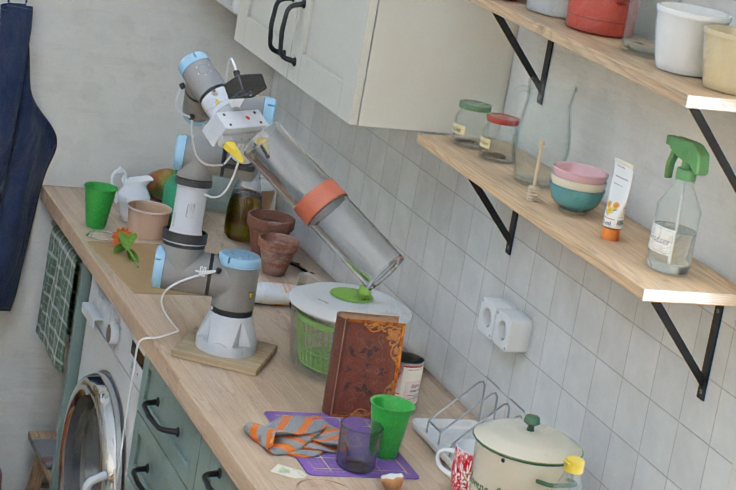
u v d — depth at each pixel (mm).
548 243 3796
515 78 4010
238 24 4662
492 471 3383
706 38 3076
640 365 3438
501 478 3372
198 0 5264
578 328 3656
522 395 3842
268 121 3896
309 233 5008
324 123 4978
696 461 3245
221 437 3697
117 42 5223
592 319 3610
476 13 3975
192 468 3897
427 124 3999
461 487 3577
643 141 3511
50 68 5184
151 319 4304
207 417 3786
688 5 3250
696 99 3010
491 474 3385
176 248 4080
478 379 4029
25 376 5363
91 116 5249
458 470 3578
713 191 3283
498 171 3705
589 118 3704
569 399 3665
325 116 4975
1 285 5154
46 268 5200
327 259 4876
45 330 5153
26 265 5291
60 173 5259
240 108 3796
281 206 5221
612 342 3535
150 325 4263
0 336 5315
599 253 3229
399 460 3719
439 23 3955
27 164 5145
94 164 5282
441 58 3975
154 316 4327
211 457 3794
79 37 5188
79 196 5193
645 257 3252
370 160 4672
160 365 4092
